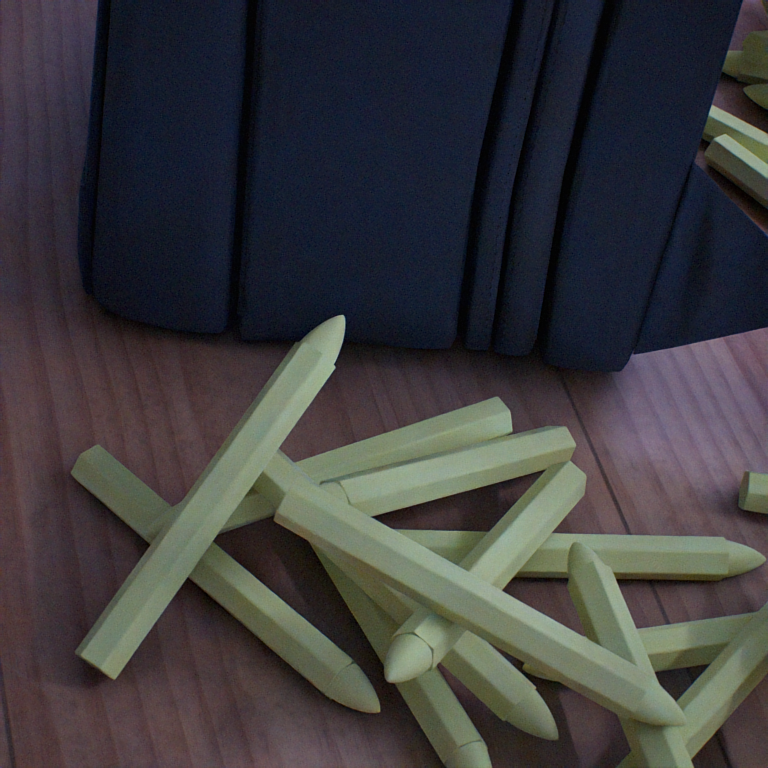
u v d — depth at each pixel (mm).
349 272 601
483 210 585
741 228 587
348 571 536
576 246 591
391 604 531
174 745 511
